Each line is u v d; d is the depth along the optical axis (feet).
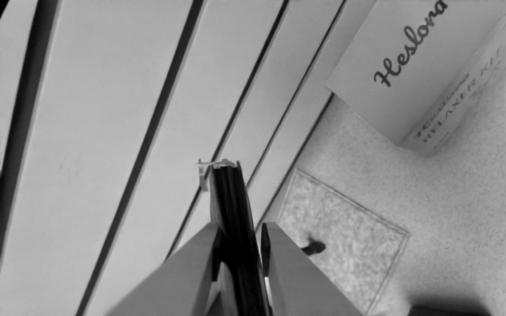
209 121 0.977
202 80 0.866
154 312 0.207
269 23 0.917
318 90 1.328
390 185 1.448
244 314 0.359
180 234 1.254
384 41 0.824
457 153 1.305
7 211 0.739
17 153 0.681
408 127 0.812
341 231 1.568
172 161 0.966
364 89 0.860
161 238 1.157
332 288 0.274
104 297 1.131
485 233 1.278
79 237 0.893
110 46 0.657
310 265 0.319
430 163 1.358
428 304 1.407
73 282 0.982
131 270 1.146
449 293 1.361
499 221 1.251
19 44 0.551
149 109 0.804
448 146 1.319
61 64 0.616
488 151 1.251
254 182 1.401
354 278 1.554
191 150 0.996
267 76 1.046
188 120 0.915
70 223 0.845
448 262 1.354
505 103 1.211
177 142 0.935
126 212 0.967
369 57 0.846
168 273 0.263
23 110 0.642
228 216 0.398
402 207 1.430
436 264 1.378
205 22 0.772
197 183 1.116
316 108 1.406
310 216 1.646
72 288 0.994
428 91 0.782
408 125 0.812
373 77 0.845
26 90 0.625
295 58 1.094
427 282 1.402
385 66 0.828
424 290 1.411
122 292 1.188
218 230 0.400
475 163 1.276
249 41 0.903
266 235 0.406
